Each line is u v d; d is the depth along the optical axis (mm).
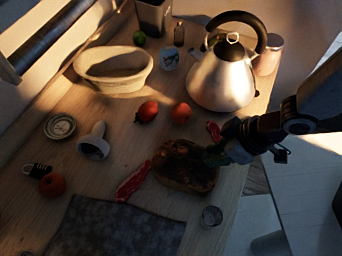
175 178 566
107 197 627
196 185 565
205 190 559
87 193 632
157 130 731
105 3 858
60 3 675
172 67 806
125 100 788
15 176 655
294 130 339
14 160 678
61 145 703
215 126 727
